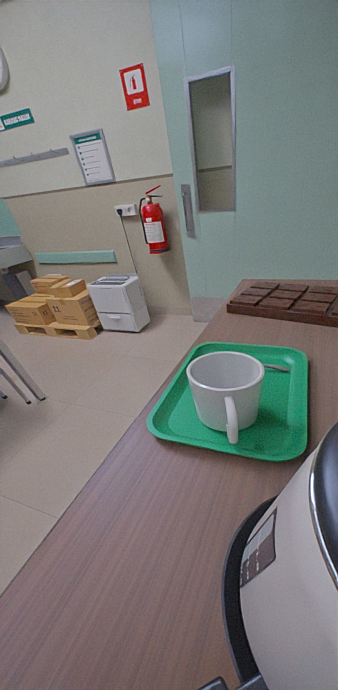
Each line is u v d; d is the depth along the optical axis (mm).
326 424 331
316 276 1830
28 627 199
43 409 1613
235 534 220
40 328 2685
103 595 210
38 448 1357
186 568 220
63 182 2091
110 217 2164
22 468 1262
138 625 194
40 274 2871
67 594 213
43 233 2488
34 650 188
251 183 1585
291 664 98
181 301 2512
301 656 88
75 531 253
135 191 1962
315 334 520
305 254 1756
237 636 172
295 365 434
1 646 191
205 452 314
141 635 189
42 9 1462
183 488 279
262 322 586
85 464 1246
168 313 2656
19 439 1423
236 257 1918
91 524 257
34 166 2078
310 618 77
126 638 188
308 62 1203
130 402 1588
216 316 637
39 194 2228
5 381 1918
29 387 1593
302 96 1280
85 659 182
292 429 323
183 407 380
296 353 444
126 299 2105
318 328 538
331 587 67
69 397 1687
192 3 1195
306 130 1355
